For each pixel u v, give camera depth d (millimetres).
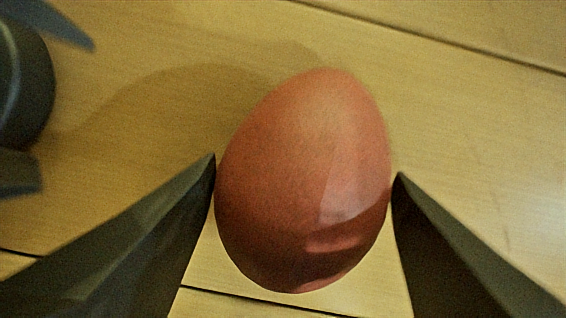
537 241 143
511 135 141
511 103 141
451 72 139
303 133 78
